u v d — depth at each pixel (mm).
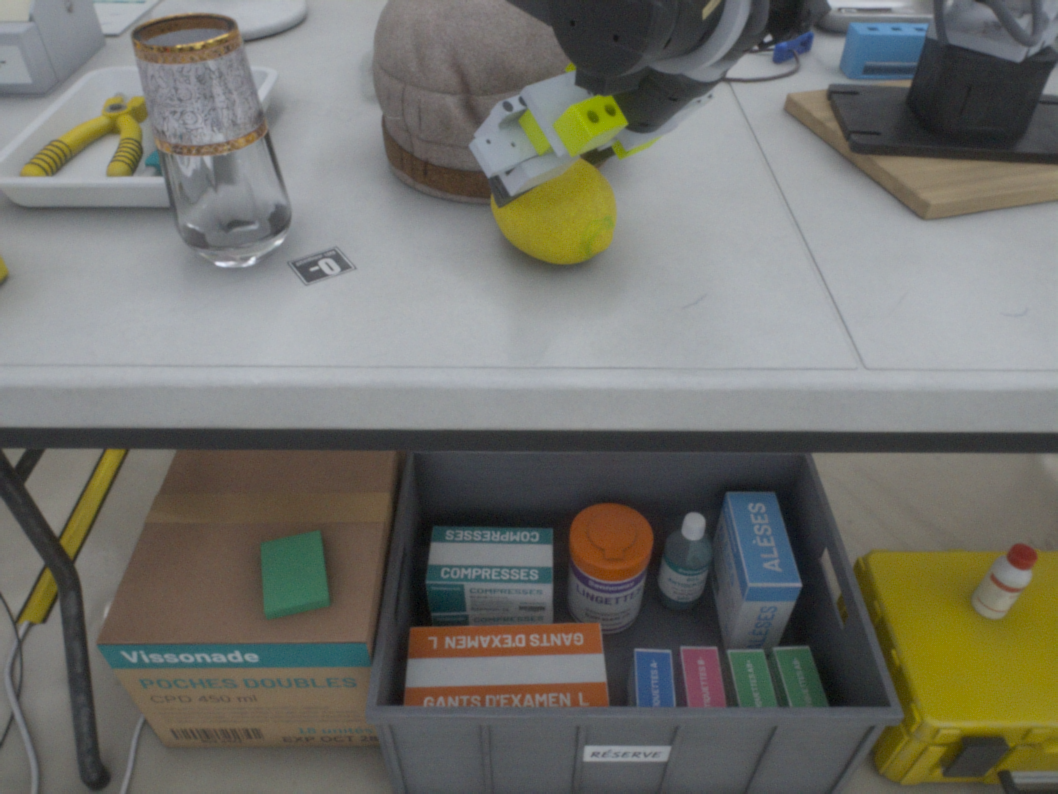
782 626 1097
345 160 678
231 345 493
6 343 494
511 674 962
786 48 840
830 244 583
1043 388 476
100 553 1277
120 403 483
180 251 572
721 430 500
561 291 537
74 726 972
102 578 1242
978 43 621
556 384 475
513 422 494
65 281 544
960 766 944
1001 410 486
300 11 931
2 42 741
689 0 320
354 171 663
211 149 487
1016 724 913
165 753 1042
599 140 421
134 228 595
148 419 492
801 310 523
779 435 549
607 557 1059
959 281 549
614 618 1139
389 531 1031
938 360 486
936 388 476
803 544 1134
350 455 1083
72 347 491
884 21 909
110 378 474
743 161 681
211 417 491
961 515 1344
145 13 961
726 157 686
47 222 601
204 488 1038
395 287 540
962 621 1012
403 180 644
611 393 477
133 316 515
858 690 941
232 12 894
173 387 475
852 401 481
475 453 1129
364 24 937
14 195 603
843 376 477
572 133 413
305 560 930
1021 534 1315
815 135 720
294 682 934
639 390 476
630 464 1144
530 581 1071
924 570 1069
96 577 1243
